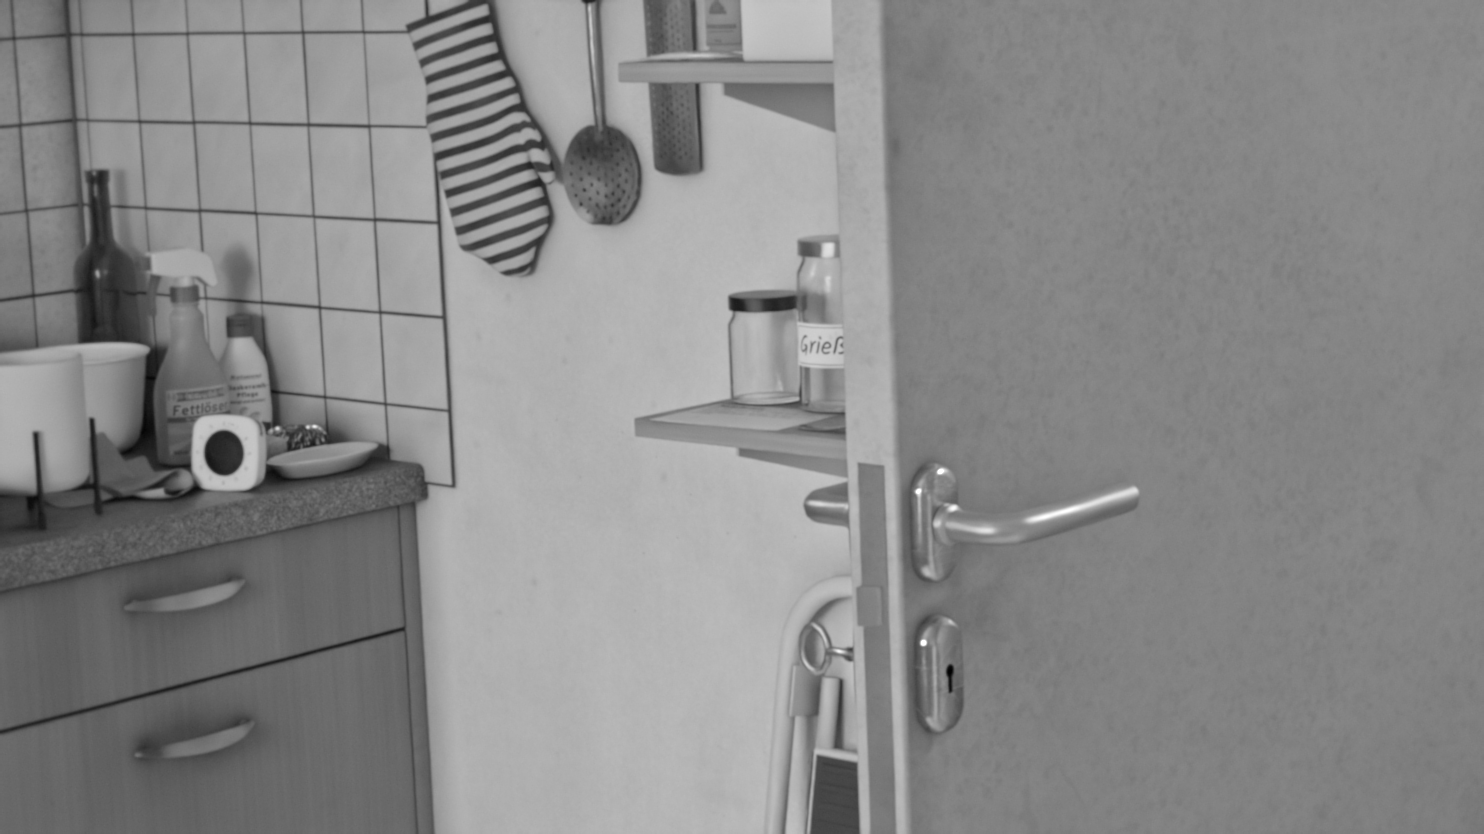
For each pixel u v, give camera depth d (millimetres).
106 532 3133
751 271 3077
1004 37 1882
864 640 1873
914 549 1852
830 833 3011
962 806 1910
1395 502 2263
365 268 3458
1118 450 2002
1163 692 2062
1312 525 2182
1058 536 1962
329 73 3452
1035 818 1967
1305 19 2125
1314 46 2136
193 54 3607
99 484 3213
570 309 3257
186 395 3474
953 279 1863
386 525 3431
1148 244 2009
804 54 2727
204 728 3266
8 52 3701
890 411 1835
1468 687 2364
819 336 2883
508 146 3241
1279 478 2146
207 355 3492
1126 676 2029
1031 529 1830
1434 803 2339
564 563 3319
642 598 3247
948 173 1852
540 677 3370
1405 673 2293
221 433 3319
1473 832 2387
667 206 3141
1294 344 2147
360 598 3412
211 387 3489
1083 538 1982
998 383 1904
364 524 3408
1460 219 2301
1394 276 2238
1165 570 2052
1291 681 2178
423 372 3418
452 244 3365
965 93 1858
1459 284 2307
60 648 3123
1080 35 1938
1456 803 2364
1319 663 2203
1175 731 2076
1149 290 2014
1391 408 2249
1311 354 2164
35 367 3123
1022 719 1949
